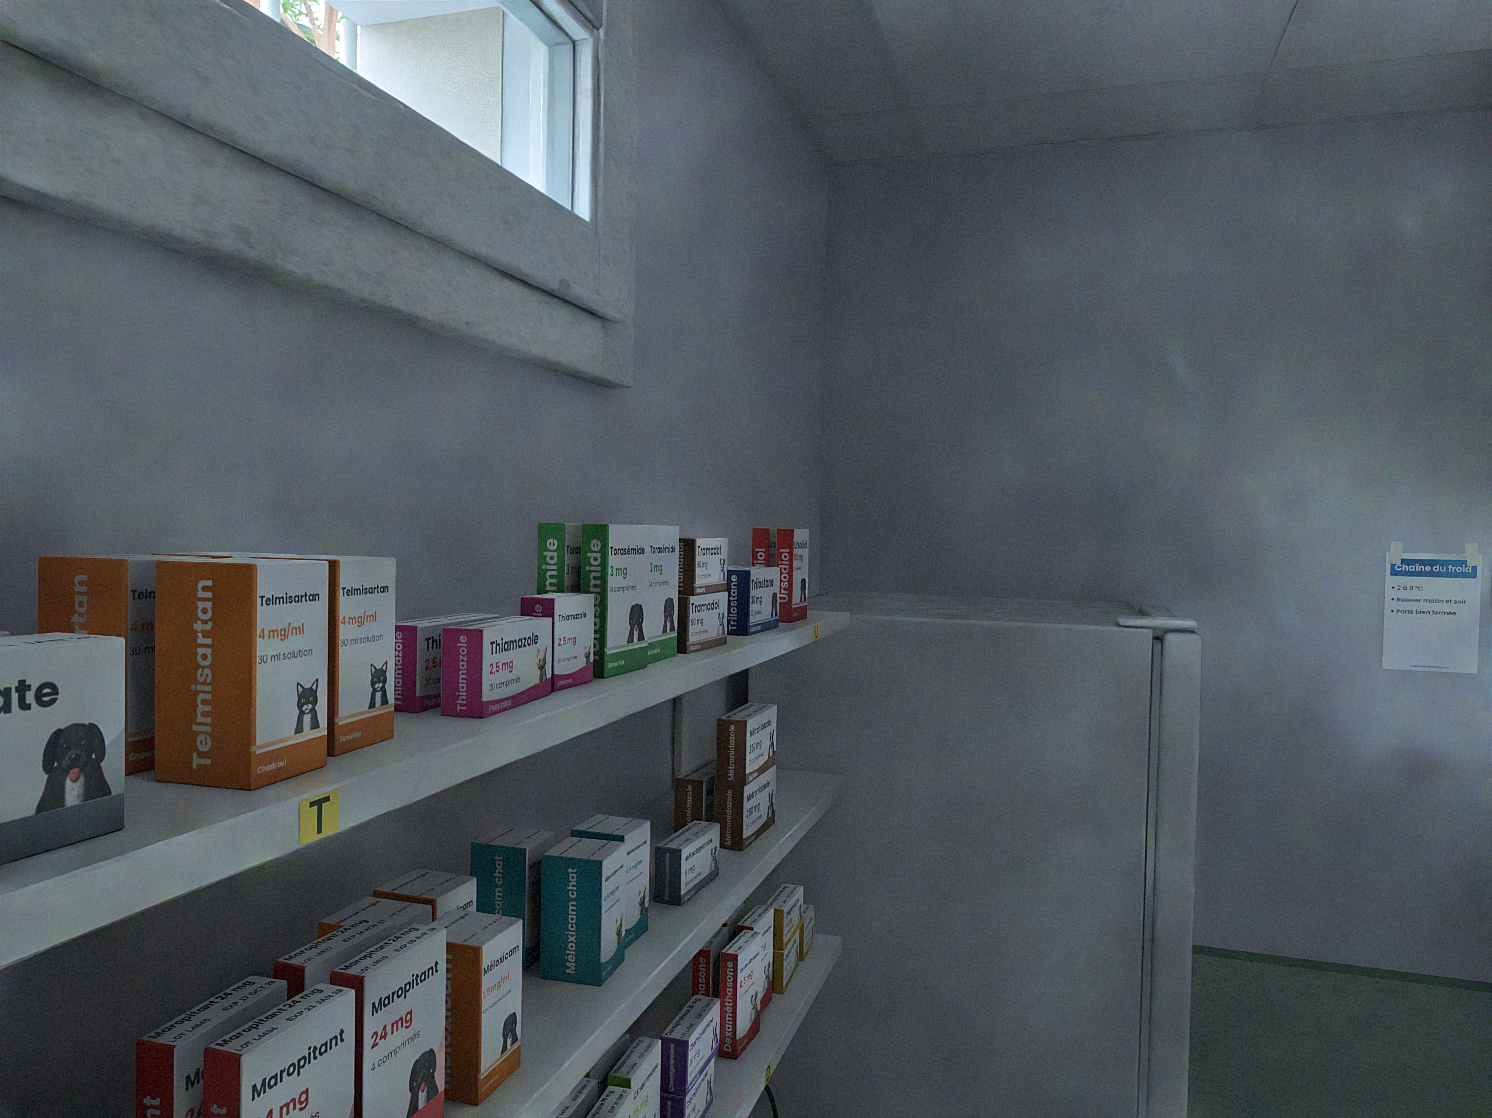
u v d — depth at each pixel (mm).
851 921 1571
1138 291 2019
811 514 2139
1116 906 1457
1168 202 1999
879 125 1969
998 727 1500
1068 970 1478
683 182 1408
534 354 976
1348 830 1930
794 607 1299
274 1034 468
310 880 752
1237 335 1968
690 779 1148
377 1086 540
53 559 468
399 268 778
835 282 2196
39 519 548
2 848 340
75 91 525
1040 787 1484
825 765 1577
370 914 667
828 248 2199
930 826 1532
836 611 1619
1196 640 1420
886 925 1555
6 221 526
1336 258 1916
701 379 1497
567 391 1107
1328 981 1945
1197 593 1999
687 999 1284
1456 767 1876
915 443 2153
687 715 1435
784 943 1308
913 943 1543
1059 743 1475
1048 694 1478
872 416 2179
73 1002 574
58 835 358
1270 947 1974
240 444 677
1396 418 1893
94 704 369
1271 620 1961
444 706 619
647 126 1288
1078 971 1474
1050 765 1479
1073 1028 1478
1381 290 1895
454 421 908
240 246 631
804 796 1362
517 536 1016
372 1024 535
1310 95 1798
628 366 1176
